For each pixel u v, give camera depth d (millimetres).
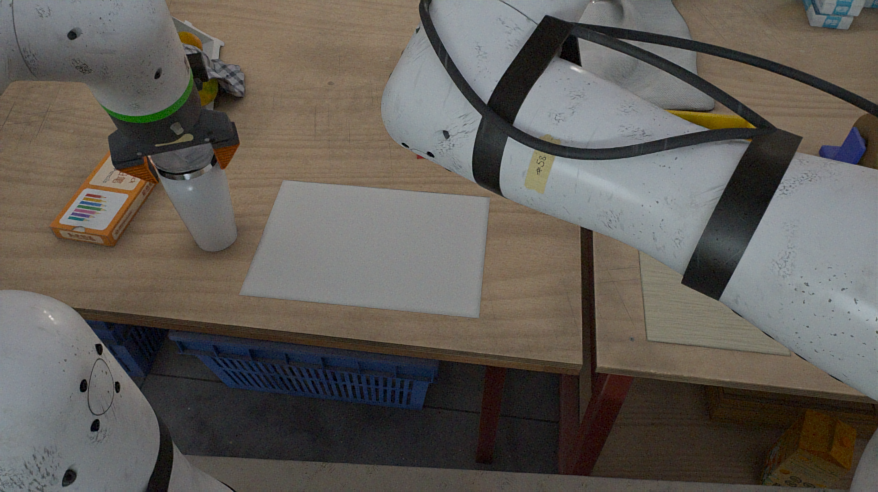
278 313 964
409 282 1002
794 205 357
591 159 398
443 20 452
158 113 702
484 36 441
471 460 1588
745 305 384
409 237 1061
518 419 1658
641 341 934
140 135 736
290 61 1382
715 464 1387
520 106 419
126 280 1003
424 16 452
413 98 454
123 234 1065
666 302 977
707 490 889
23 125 1243
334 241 1055
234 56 1393
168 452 417
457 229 1073
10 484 299
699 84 413
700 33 1455
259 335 964
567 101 414
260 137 1222
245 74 1351
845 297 340
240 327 954
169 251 1041
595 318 961
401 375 1467
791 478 1279
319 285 998
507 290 993
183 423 1649
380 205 1108
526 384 1722
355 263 1026
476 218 1089
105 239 1034
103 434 336
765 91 1318
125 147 800
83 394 314
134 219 1086
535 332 944
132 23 600
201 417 1660
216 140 846
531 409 1676
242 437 1625
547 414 1667
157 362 1763
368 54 1399
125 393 361
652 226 400
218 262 1027
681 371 903
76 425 313
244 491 887
